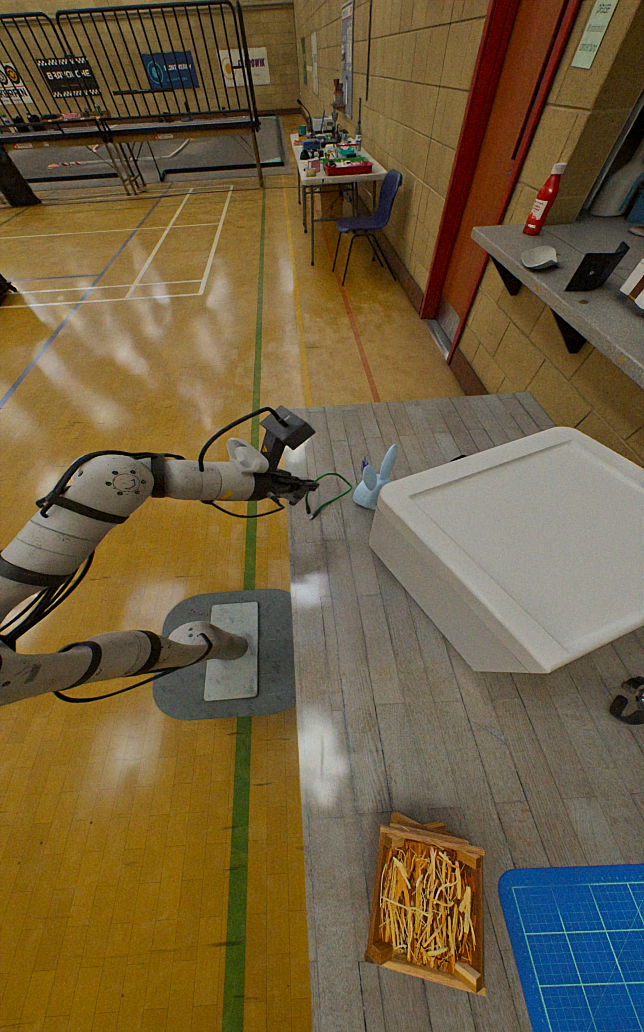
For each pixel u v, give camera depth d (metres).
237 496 0.475
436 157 2.191
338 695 0.568
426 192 2.410
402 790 0.491
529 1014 0.373
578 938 0.403
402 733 0.532
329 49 5.546
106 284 3.484
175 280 3.474
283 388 2.263
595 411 1.202
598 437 1.199
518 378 1.614
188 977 0.819
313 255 3.488
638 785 0.484
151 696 1.188
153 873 0.927
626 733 0.521
